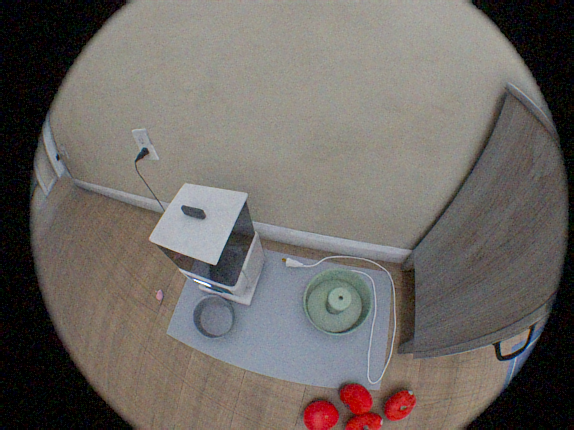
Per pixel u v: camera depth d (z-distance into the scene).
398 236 0.588
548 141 0.089
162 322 0.524
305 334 0.540
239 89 0.345
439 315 0.358
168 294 0.591
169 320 0.533
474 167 0.337
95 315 0.462
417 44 0.207
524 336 0.344
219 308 0.575
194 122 0.423
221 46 0.274
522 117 0.148
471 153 0.317
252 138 0.435
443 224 0.444
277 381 0.447
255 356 0.491
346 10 0.197
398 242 0.611
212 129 0.433
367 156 0.408
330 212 0.573
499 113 0.222
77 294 0.486
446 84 0.240
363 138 0.378
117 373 0.338
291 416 0.372
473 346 0.205
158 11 0.184
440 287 0.393
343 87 0.308
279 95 0.345
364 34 0.224
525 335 0.344
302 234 0.678
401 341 0.510
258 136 0.428
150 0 0.145
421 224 0.523
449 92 0.248
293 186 0.527
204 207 0.419
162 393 0.356
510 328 0.135
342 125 0.368
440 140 0.327
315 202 0.555
